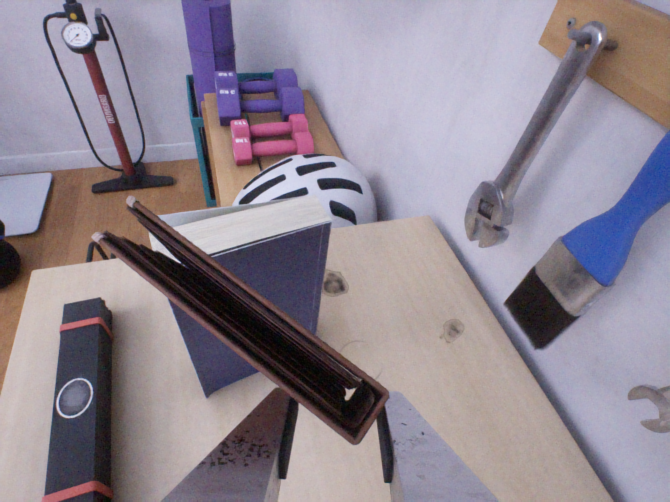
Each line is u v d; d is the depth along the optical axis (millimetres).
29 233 1171
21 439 304
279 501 295
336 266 459
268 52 1306
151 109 1334
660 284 281
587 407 359
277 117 976
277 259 254
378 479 313
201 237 231
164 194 1360
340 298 429
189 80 1270
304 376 124
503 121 408
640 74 255
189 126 1419
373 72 695
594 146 315
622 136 292
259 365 112
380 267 465
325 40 922
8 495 279
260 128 865
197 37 967
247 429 114
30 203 1232
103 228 1226
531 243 396
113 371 348
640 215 238
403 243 496
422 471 98
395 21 593
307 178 606
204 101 1029
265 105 919
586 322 347
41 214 1210
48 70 1157
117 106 1293
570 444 347
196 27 949
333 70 900
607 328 327
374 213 684
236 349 114
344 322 409
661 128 265
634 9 253
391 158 678
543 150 364
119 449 307
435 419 350
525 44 365
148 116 1348
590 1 280
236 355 321
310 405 109
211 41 972
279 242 242
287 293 290
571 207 344
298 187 599
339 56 848
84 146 1360
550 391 400
